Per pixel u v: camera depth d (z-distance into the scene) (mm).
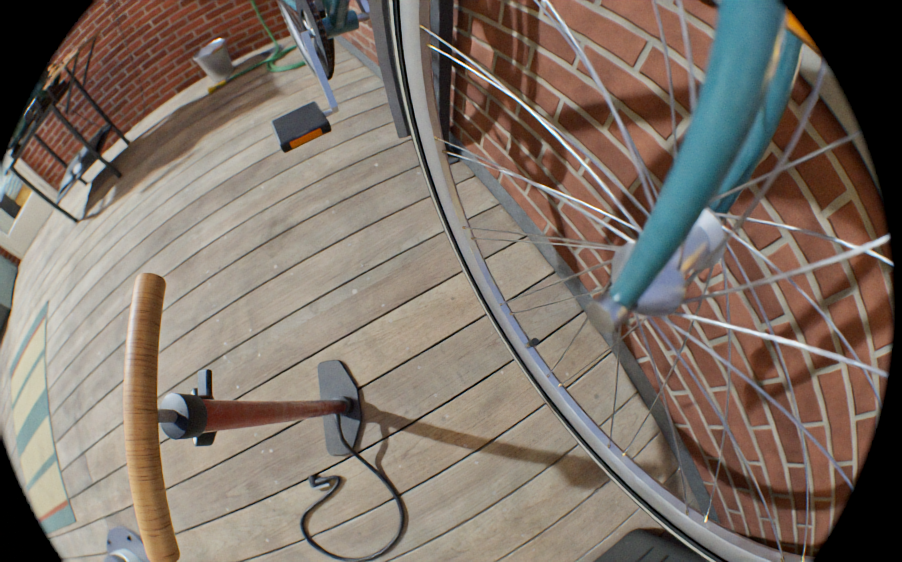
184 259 831
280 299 780
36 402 575
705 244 123
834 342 169
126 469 572
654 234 81
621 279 106
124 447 598
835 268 152
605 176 479
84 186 1064
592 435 327
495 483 622
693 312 430
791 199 190
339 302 777
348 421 661
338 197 900
